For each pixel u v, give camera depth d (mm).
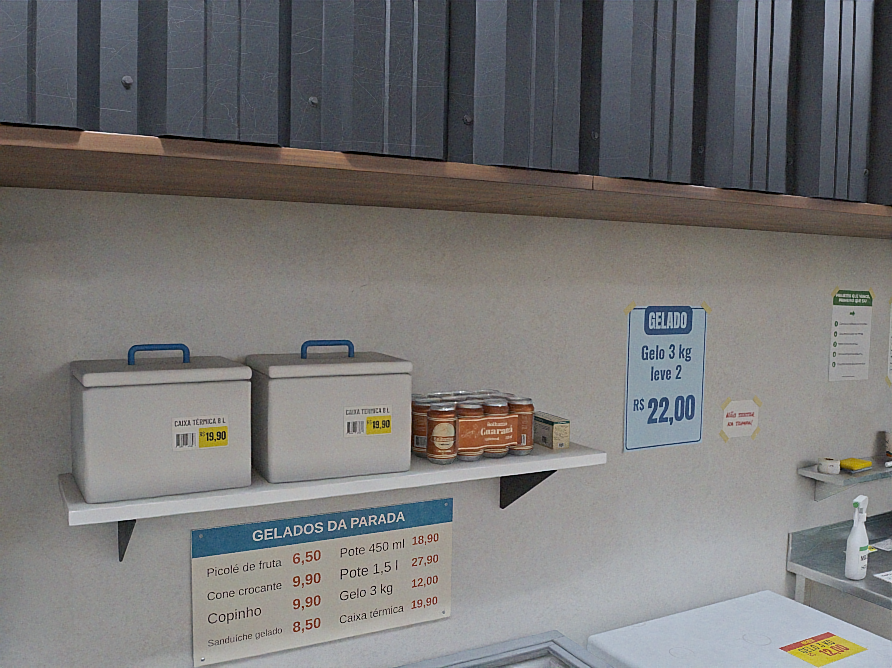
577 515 2185
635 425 2254
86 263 1561
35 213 1512
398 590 1931
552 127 1281
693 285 2325
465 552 2024
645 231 2224
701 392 2369
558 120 1283
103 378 1364
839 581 2442
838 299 2640
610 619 2271
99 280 1575
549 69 1268
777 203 1557
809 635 2140
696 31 1461
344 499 1858
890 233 2342
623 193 1384
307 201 1691
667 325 2286
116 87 1010
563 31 1275
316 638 1840
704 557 2432
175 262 1642
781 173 1537
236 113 1044
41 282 1526
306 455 1556
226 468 1483
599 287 2162
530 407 1809
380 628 1916
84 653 1610
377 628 1912
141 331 1620
